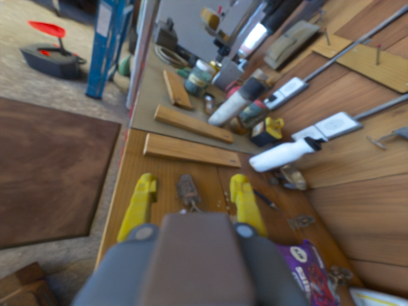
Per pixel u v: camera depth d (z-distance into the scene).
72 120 1.101
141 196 0.122
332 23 0.572
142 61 1.020
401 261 0.332
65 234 0.714
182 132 0.357
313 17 0.647
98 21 0.866
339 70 0.518
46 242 0.670
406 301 0.270
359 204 0.407
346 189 0.436
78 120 1.127
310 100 0.582
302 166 0.556
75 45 1.701
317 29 0.572
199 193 0.268
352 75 0.483
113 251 0.061
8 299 0.445
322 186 0.489
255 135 0.533
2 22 1.331
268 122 0.535
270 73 0.795
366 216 0.391
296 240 0.334
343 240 0.419
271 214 0.344
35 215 0.700
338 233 0.431
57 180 0.828
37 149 0.869
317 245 0.366
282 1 0.617
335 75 0.525
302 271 0.231
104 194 0.915
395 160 0.370
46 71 1.236
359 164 0.424
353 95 0.470
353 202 0.418
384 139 0.365
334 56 0.530
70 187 0.840
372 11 0.473
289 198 0.440
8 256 0.594
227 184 0.326
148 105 0.351
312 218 0.409
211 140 0.407
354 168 0.432
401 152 0.365
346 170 0.446
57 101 1.137
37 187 0.765
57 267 0.643
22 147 0.836
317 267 0.261
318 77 0.575
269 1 0.611
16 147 0.822
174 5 0.764
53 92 1.167
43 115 1.009
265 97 0.790
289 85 0.637
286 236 0.324
